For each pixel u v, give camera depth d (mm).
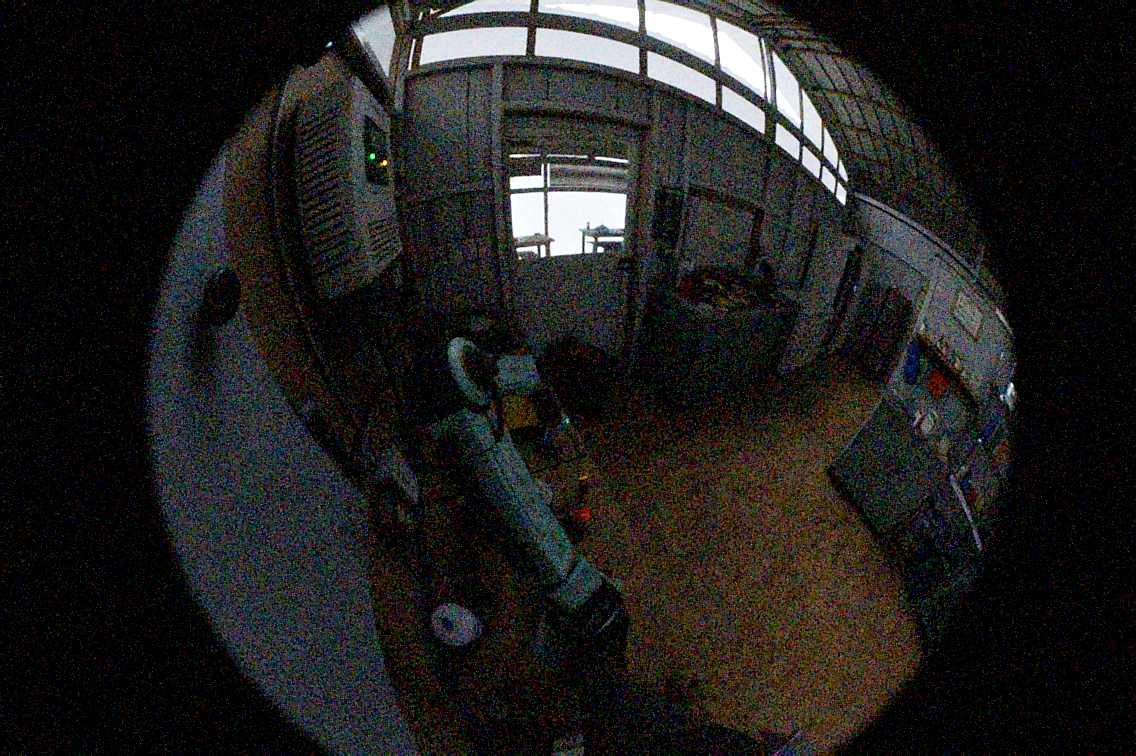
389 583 314
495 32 421
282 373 203
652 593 500
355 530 179
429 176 972
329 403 320
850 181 1852
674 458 1843
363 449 380
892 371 2436
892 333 2161
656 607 474
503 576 526
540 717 272
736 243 2095
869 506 1162
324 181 175
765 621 929
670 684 312
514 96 812
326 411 307
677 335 1876
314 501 134
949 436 584
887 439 1033
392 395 648
